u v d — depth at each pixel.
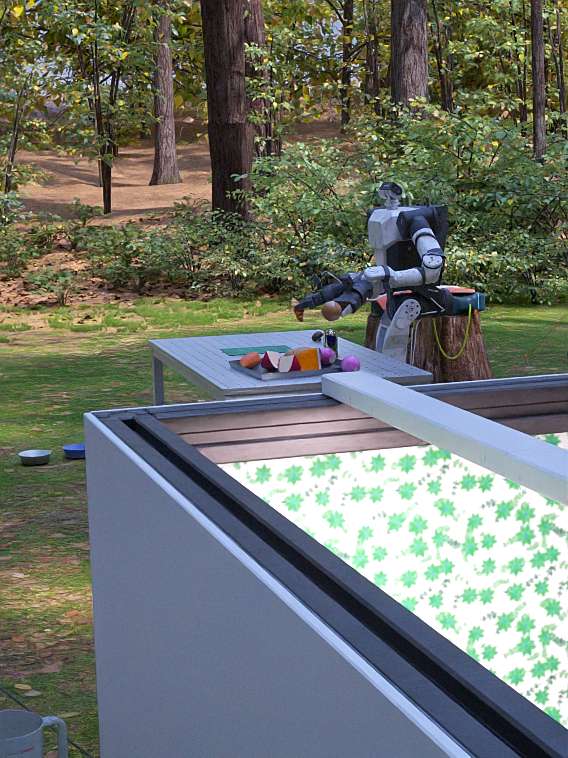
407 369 6.055
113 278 17.008
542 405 1.214
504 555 1.257
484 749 0.493
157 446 1.037
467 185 17.080
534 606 1.273
